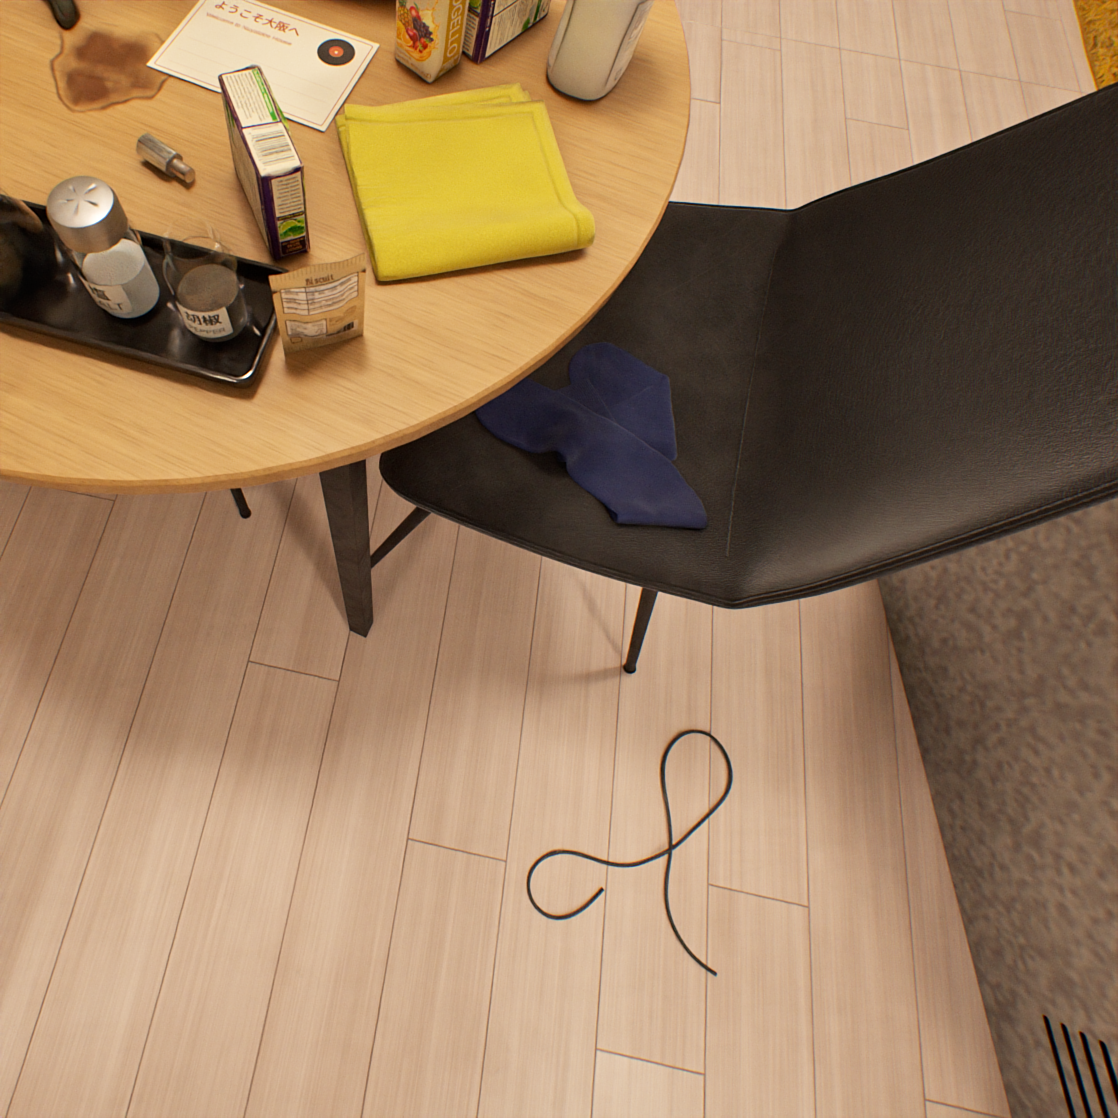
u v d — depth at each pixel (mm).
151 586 1052
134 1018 850
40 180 440
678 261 746
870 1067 863
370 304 415
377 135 449
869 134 1487
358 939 891
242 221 435
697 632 1062
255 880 911
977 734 915
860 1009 886
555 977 885
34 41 487
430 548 1094
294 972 875
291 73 483
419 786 963
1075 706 792
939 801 969
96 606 1037
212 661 1014
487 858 933
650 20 524
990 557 906
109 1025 846
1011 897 859
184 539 1082
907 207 604
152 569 1062
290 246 414
